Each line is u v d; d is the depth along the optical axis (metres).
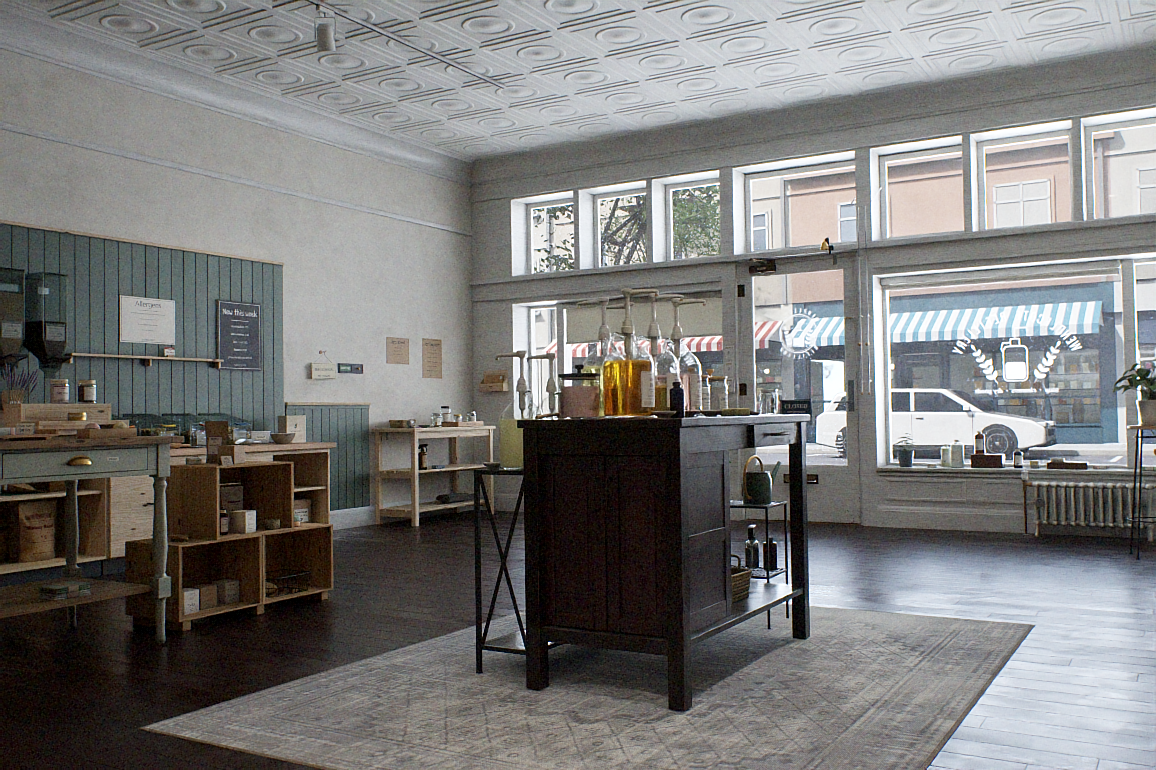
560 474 3.443
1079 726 2.967
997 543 6.939
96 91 6.679
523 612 4.764
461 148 9.394
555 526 3.449
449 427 8.945
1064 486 7.203
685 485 3.195
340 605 5.038
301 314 8.147
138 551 4.598
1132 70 7.151
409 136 8.961
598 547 3.355
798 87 7.740
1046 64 7.292
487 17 6.280
